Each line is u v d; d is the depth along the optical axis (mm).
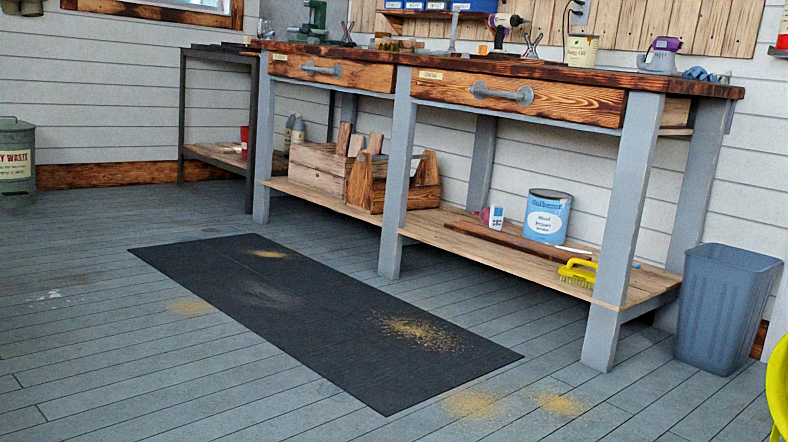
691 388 1909
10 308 1968
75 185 3495
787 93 2042
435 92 2287
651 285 2127
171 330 1933
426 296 2437
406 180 2486
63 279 2236
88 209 3133
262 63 3055
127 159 3675
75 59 3358
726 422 1732
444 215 2815
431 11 2791
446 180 3079
